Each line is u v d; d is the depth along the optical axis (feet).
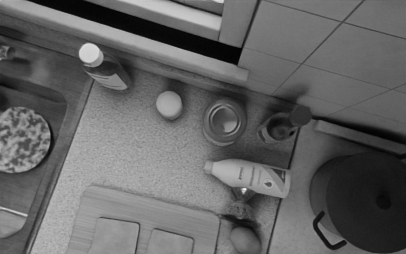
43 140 3.152
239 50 2.105
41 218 2.547
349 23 1.261
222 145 2.546
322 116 2.637
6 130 3.195
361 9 1.158
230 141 2.260
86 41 2.554
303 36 1.461
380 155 2.214
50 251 2.525
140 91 2.702
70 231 2.545
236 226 2.555
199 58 2.097
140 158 2.625
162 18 2.022
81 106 2.669
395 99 1.855
